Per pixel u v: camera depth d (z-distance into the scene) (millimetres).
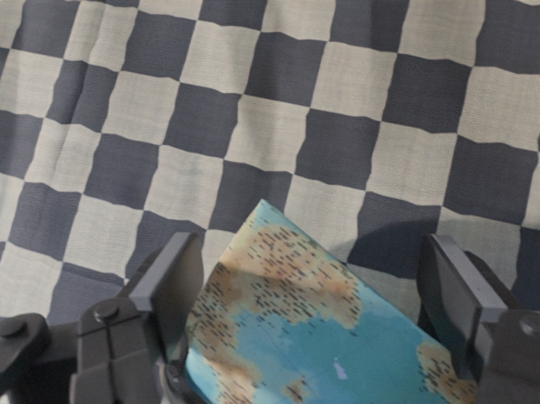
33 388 74
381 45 132
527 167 121
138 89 143
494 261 119
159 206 136
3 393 65
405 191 126
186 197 135
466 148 125
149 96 142
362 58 133
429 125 127
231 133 136
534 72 124
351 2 136
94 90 145
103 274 136
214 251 131
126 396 53
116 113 143
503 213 121
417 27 131
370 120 130
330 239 127
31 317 78
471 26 129
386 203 126
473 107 126
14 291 139
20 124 148
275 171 132
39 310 137
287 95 135
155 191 137
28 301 138
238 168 134
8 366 66
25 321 75
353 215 127
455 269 90
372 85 131
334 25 136
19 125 148
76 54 148
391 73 131
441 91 128
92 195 140
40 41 152
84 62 147
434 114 127
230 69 139
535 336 66
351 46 134
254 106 136
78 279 137
